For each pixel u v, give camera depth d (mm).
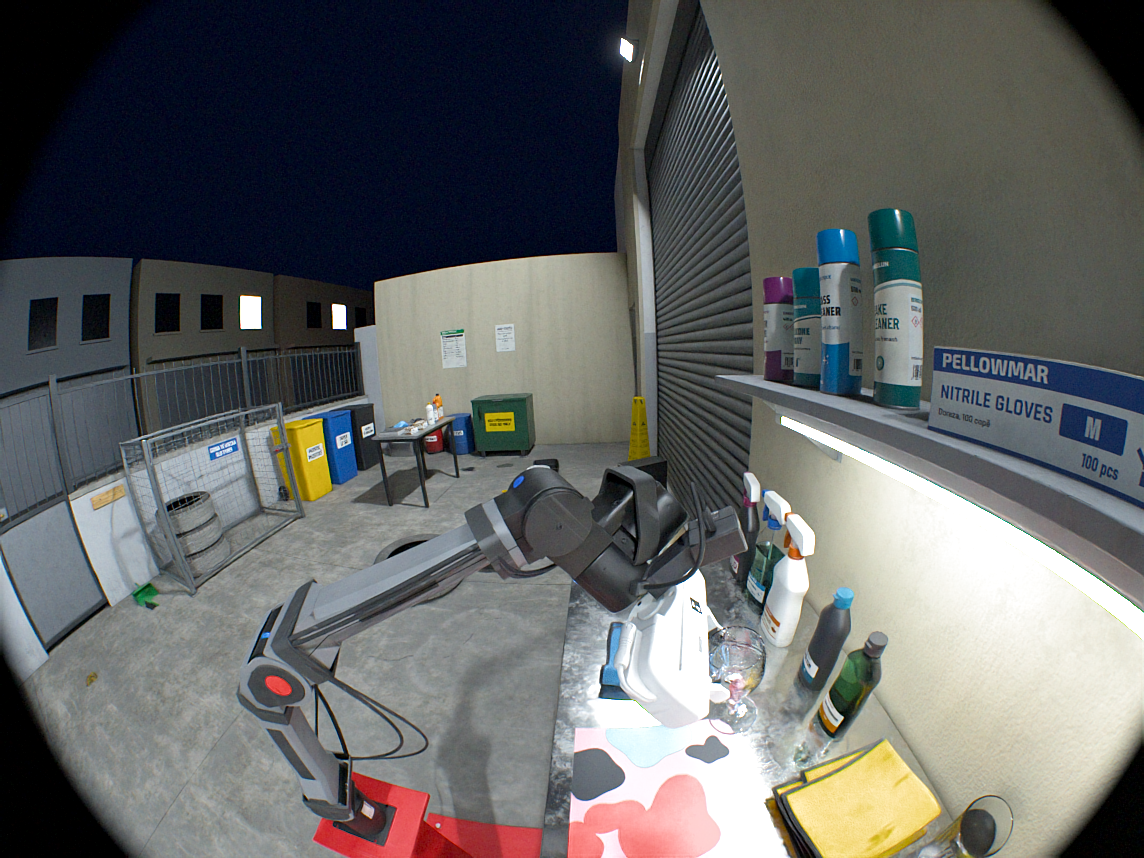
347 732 946
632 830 266
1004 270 197
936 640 299
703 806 289
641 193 3613
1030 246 147
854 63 281
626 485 290
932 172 255
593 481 4030
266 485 3181
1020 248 163
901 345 298
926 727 250
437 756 949
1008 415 138
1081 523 59
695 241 2135
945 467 182
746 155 819
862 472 538
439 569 209
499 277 5108
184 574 1375
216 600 1473
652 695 212
